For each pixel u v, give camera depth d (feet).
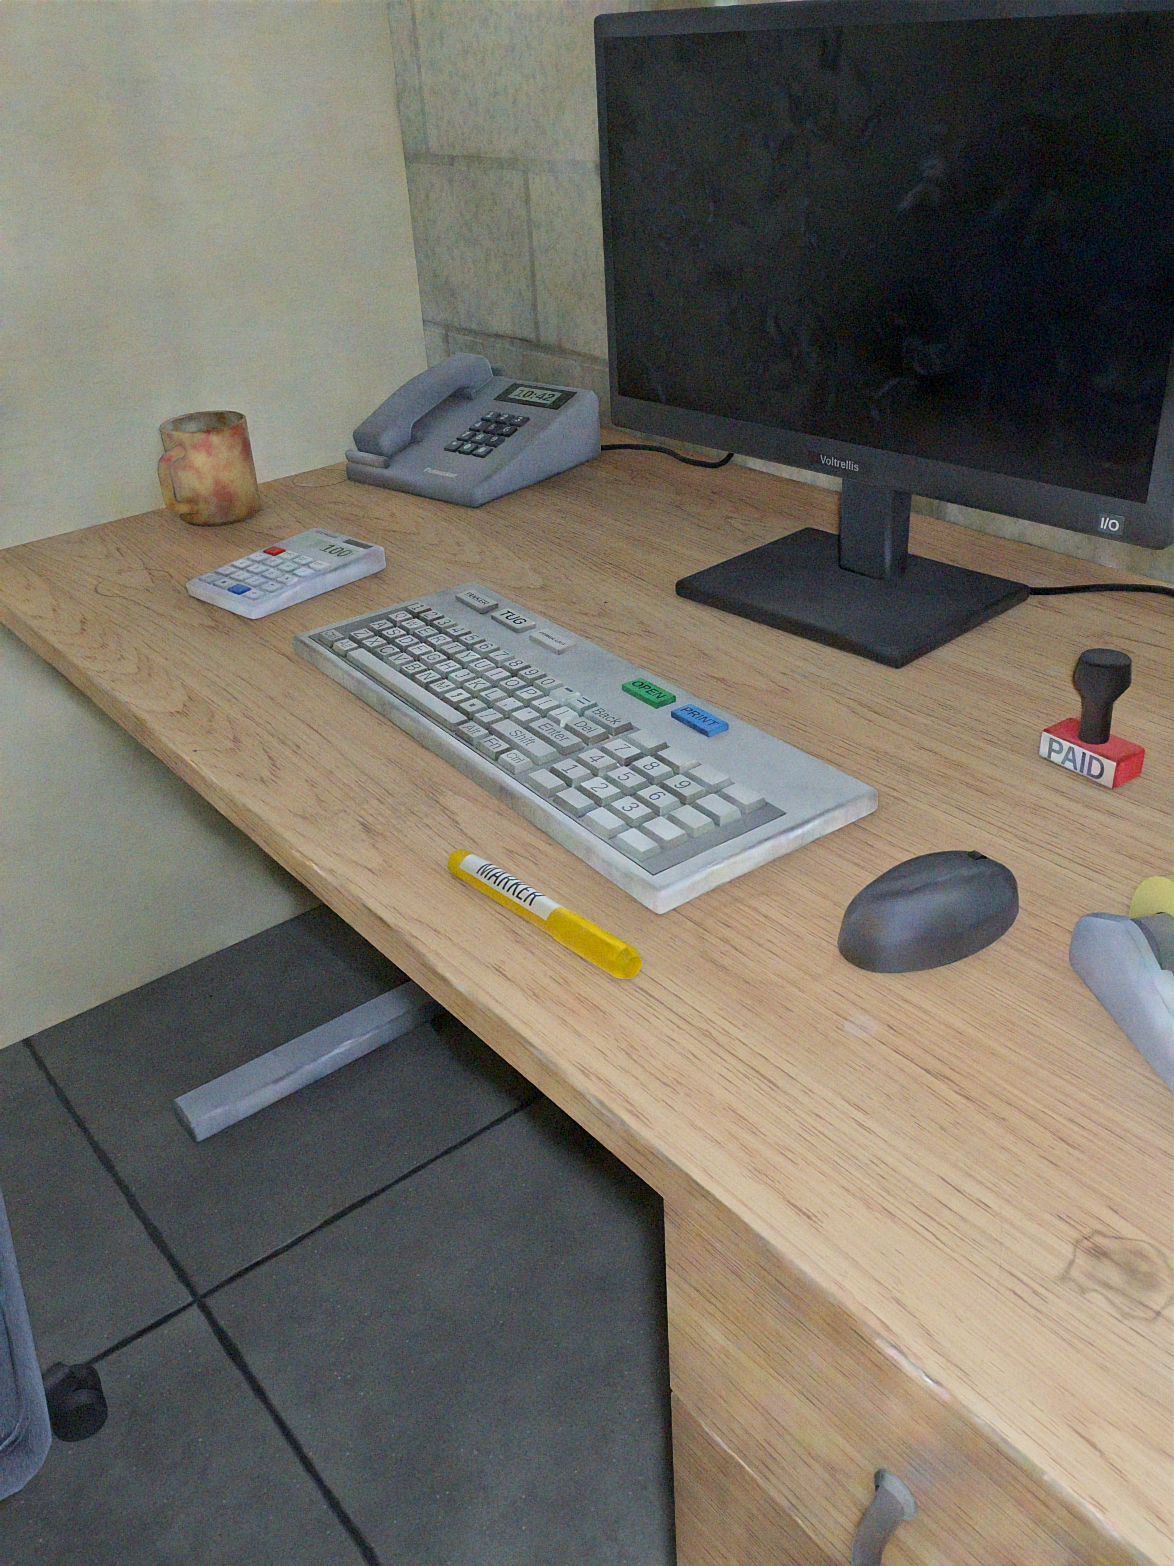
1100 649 2.536
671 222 3.318
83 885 5.714
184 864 5.992
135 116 4.737
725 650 3.197
